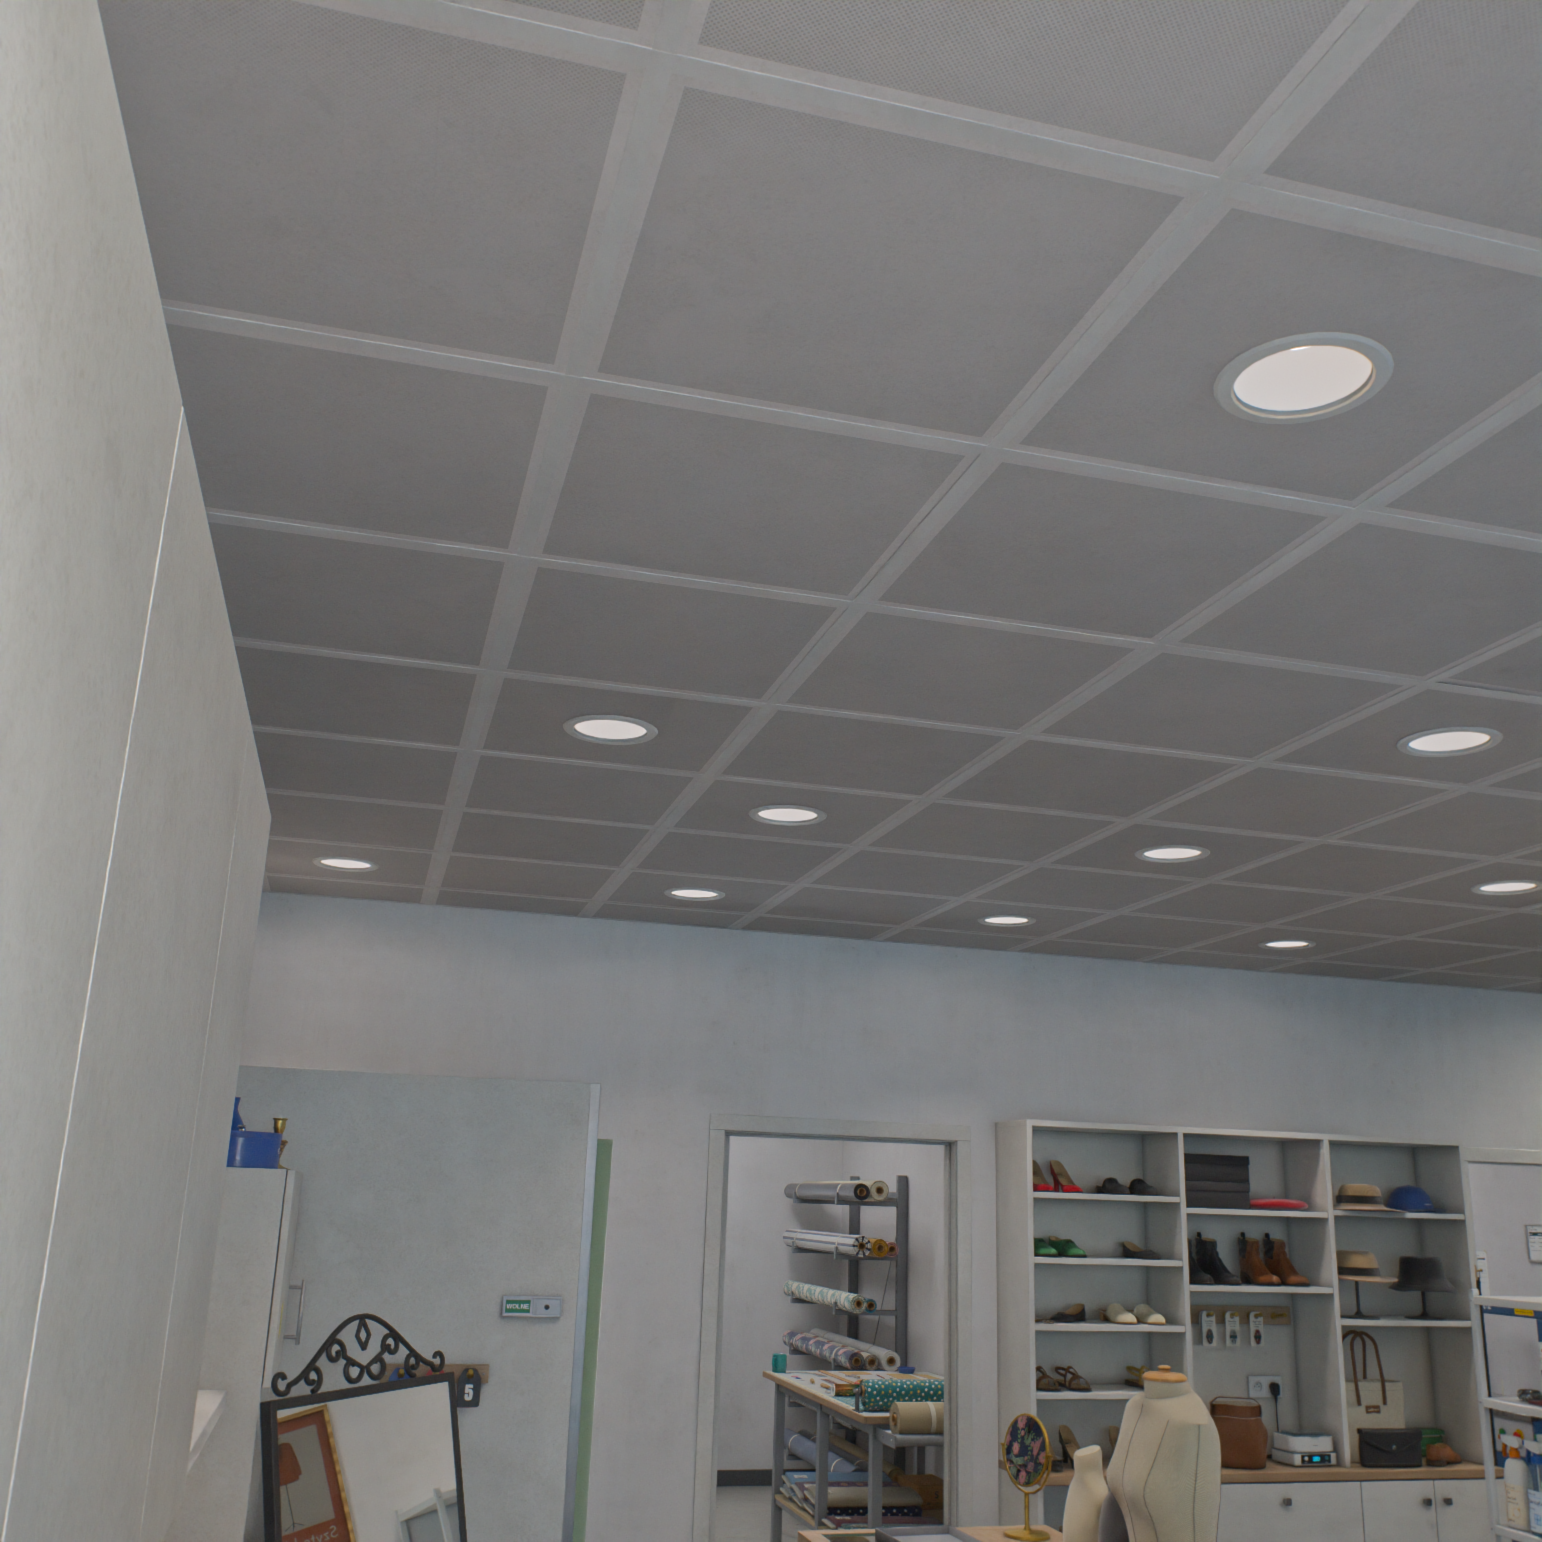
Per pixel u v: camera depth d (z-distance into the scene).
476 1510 4.094
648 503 2.300
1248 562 2.434
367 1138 4.273
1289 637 2.744
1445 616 2.623
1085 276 1.702
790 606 2.680
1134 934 5.732
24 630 0.537
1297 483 2.166
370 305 1.805
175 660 0.896
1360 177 1.524
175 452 0.819
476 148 1.526
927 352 1.865
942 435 2.066
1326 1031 6.510
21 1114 0.614
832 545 2.425
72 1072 0.713
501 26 1.361
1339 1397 5.767
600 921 5.785
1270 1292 6.105
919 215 1.607
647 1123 5.629
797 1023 5.887
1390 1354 6.175
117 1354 0.960
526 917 5.713
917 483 2.207
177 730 0.935
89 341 0.588
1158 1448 3.519
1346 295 1.720
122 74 1.439
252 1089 4.226
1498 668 2.870
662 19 1.347
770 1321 10.043
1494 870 4.498
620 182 1.567
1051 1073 6.117
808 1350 9.314
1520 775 3.538
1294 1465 5.659
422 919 5.607
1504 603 2.559
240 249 1.705
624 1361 5.383
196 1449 2.697
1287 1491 5.527
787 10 1.335
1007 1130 5.872
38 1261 0.679
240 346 1.904
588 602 2.693
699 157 1.529
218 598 1.064
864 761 3.605
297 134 1.514
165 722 0.883
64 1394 0.782
